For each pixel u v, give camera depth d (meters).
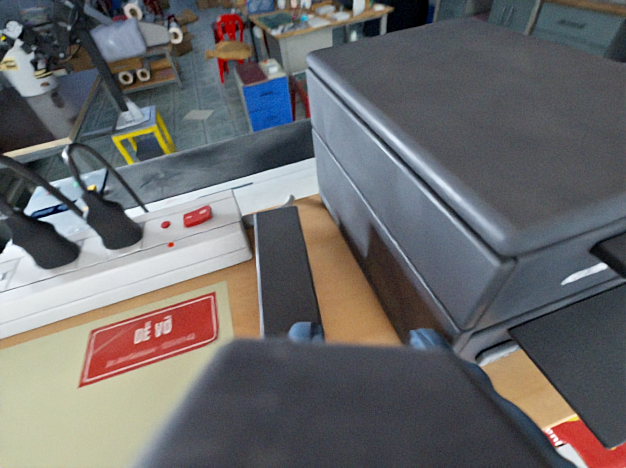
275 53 2.688
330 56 0.182
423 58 0.164
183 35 4.817
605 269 0.114
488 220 0.084
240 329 0.206
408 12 3.903
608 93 0.118
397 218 0.136
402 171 0.119
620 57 2.142
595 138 0.100
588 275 0.112
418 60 0.162
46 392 0.191
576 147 0.098
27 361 0.207
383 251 0.165
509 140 0.105
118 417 0.177
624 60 2.173
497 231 0.081
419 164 0.107
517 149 0.101
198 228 0.227
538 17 2.412
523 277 0.092
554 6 2.282
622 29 1.979
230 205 0.241
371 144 0.139
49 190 0.225
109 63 3.470
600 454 0.426
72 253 0.214
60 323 0.226
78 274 0.209
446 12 3.265
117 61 3.480
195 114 3.331
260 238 0.166
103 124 3.436
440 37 0.183
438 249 0.111
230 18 3.684
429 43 0.178
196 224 0.229
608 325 0.125
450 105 0.126
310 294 0.138
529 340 0.125
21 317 0.213
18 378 0.200
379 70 0.159
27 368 0.204
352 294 0.215
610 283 0.135
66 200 0.236
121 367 0.197
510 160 0.097
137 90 3.754
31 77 2.136
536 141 0.103
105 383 0.191
